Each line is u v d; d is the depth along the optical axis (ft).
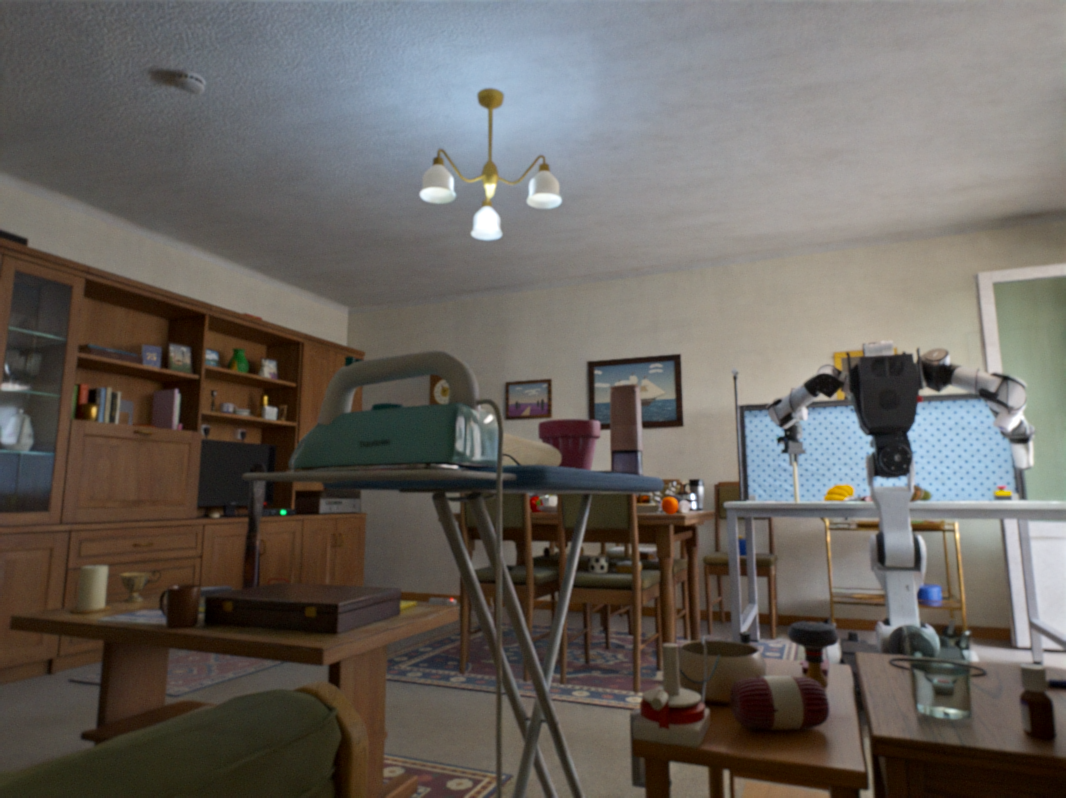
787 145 11.012
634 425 4.728
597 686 9.904
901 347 14.477
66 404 11.396
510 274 17.366
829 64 8.945
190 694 9.654
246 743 2.296
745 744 2.623
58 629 5.927
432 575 18.111
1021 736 2.330
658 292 16.754
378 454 2.491
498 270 17.055
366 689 5.801
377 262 16.440
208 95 9.583
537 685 3.737
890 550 8.945
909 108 9.970
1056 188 12.597
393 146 10.998
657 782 2.650
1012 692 2.848
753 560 13.067
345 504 17.545
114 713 6.544
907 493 9.121
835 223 14.182
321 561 16.537
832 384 9.527
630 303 16.999
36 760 7.248
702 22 8.142
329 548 16.827
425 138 10.756
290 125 10.365
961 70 9.082
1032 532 12.278
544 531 11.138
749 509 10.690
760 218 13.912
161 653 7.042
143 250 14.284
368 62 8.868
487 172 9.316
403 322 19.626
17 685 10.151
